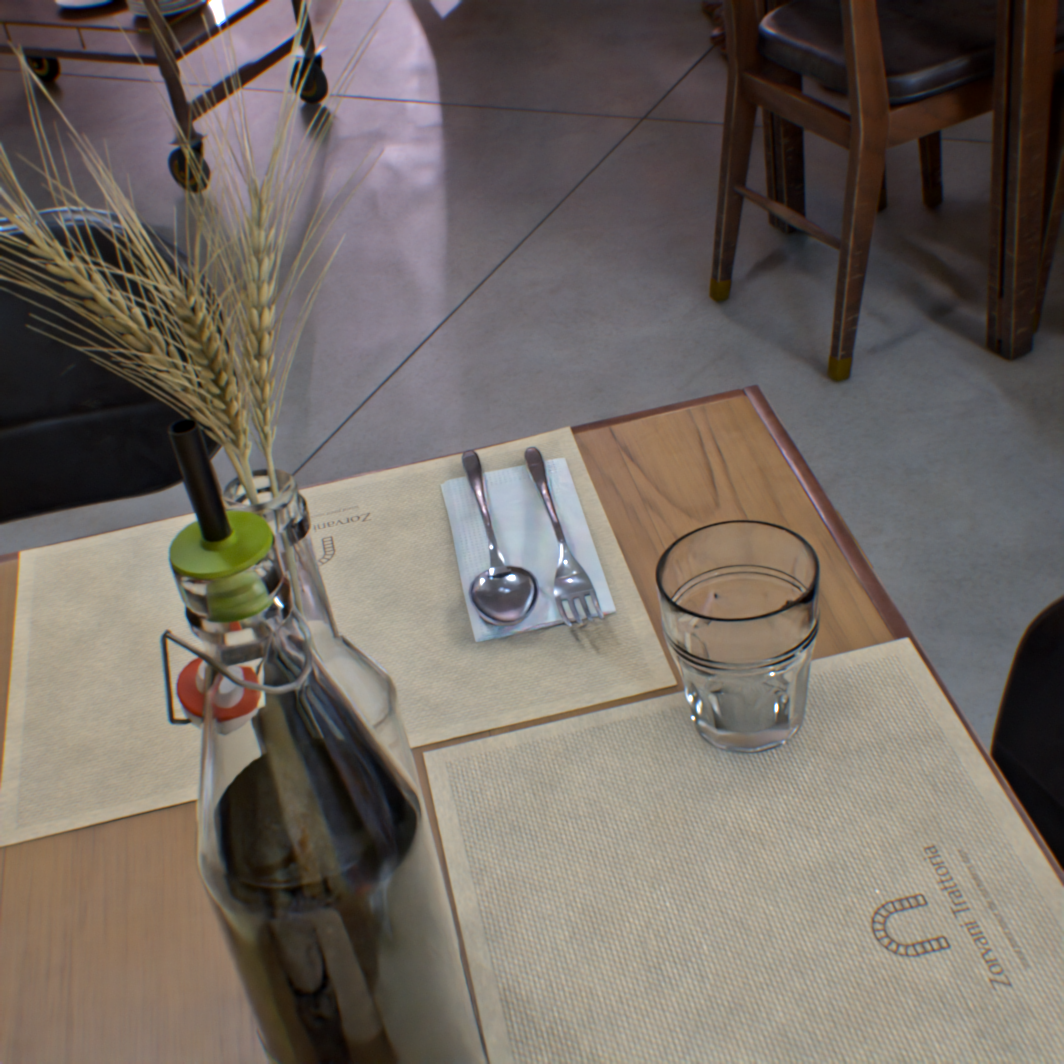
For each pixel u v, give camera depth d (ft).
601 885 2.617
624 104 11.732
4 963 2.666
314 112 12.418
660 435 3.600
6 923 2.734
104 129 12.720
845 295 8.238
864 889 2.539
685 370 8.824
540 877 2.648
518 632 3.132
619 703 2.944
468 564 3.309
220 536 1.685
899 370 8.533
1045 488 7.587
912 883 2.536
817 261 9.557
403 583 3.307
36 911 2.745
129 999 2.571
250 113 12.576
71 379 4.838
